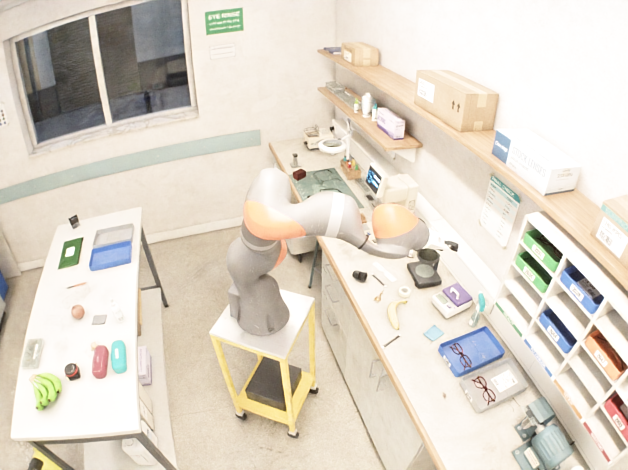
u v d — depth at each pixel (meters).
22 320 2.718
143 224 3.465
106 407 1.311
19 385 1.315
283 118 3.309
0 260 2.993
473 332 1.604
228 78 2.943
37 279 3.140
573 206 1.067
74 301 1.762
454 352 1.532
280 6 2.700
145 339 2.417
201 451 2.028
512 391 1.371
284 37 2.872
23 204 2.877
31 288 3.038
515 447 1.177
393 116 2.147
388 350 1.583
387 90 1.921
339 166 2.842
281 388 2.068
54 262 1.999
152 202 3.369
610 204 0.861
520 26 1.196
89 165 2.931
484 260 1.805
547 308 1.132
